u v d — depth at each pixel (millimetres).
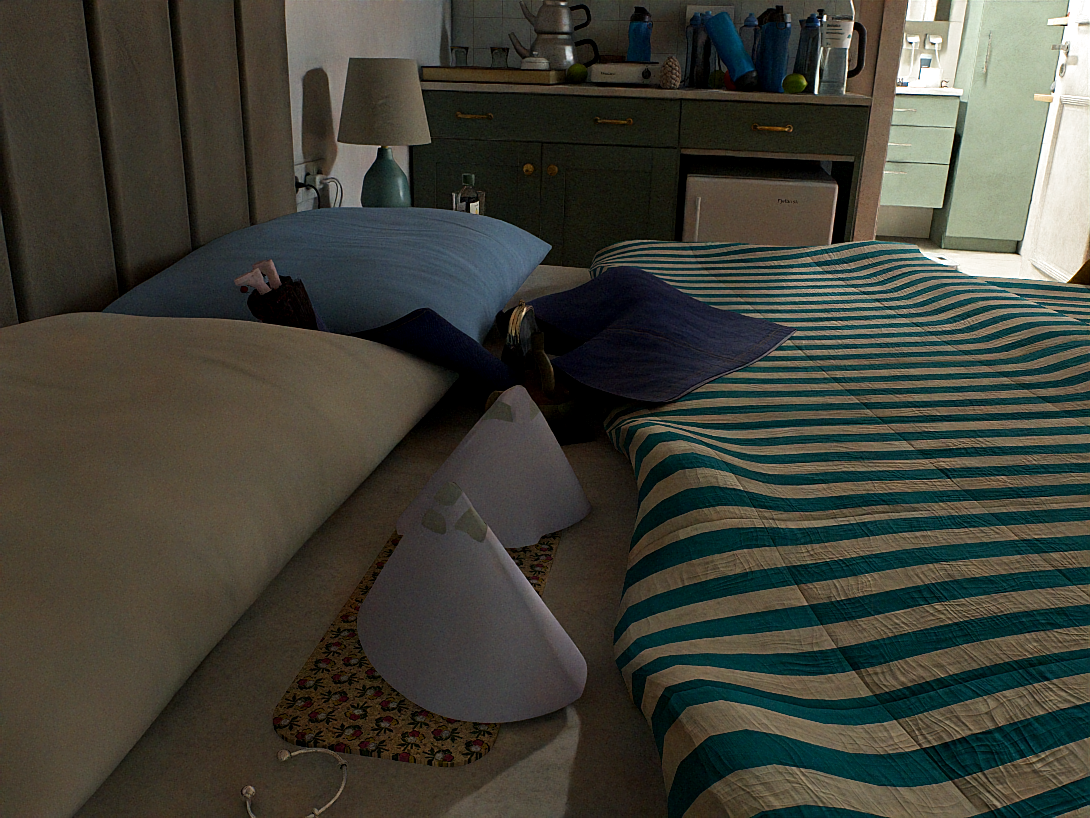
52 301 1235
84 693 486
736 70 2775
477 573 604
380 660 633
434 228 1478
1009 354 1172
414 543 630
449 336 1007
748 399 993
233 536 631
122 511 584
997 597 637
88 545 551
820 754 467
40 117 1180
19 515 555
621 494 908
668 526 702
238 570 626
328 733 575
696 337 1171
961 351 1184
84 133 1272
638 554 700
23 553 533
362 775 547
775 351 1162
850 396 1014
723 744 453
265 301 1055
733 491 735
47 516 559
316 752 559
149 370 798
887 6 3055
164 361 817
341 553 788
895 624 604
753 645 578
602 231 2952
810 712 512
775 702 509
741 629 596
